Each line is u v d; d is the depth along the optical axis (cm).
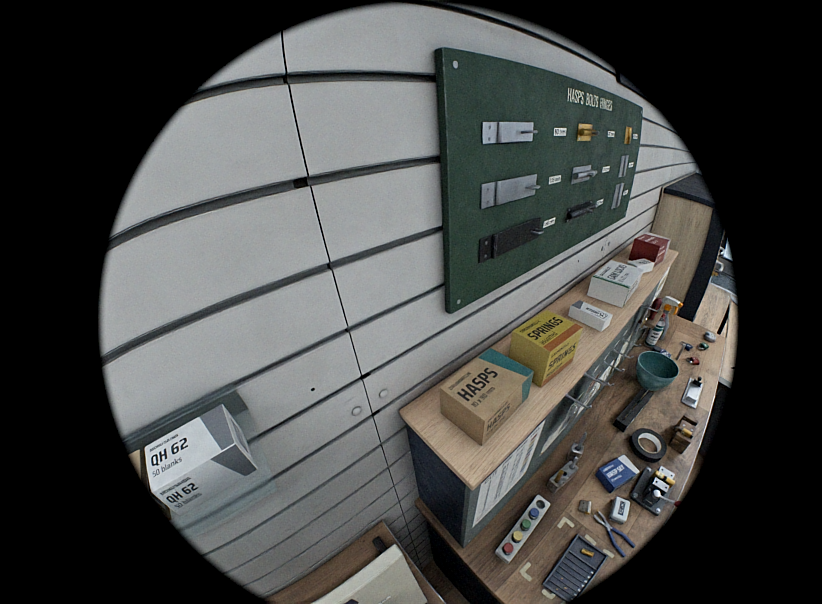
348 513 60.3
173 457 23.0
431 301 48.7
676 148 130.3
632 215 106.1
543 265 70.2
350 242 34.6
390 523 77.0
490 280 54.4
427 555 119.2
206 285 26.3
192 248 24.2
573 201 63.6
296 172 27.4
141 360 24.4
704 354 114.0
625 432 89.8
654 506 66.7
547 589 56.6
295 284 32.3
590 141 58.3
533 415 51.3
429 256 44.0
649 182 107.6
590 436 90.7
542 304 79.5
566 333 54.8
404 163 35.8
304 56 22.7
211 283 26.5
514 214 50.7
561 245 68.4
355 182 31.8
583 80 50.7
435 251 44.4
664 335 124.4
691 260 129.2
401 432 59.8
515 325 73.7
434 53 30.3
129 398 24.5
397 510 75.9
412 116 32.5
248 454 26.9
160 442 24.3
